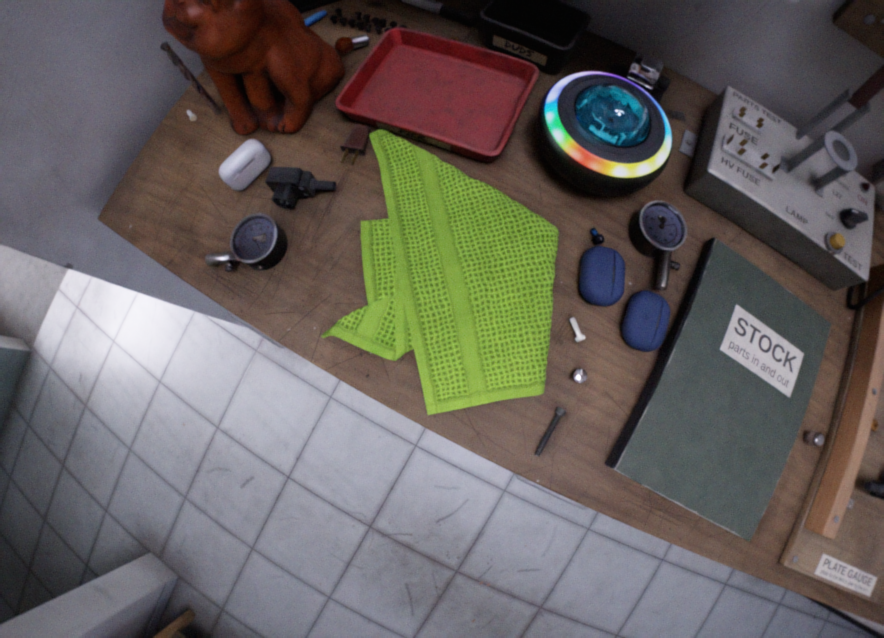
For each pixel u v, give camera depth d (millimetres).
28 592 1121
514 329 362
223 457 1234
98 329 1346
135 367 1308
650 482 327
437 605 1115
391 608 1117
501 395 364
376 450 1225
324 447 1232
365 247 383
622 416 358
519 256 365
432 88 433
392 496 1194
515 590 1115
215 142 438
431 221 387
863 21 225
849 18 232
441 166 398
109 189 453
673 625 1051
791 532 319
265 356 1297
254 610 1121
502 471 1197
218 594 1133
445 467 1207
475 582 1127
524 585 1117
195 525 1187
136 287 586
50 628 641
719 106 371
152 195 429
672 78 433
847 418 319
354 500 1195
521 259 365
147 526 1187
